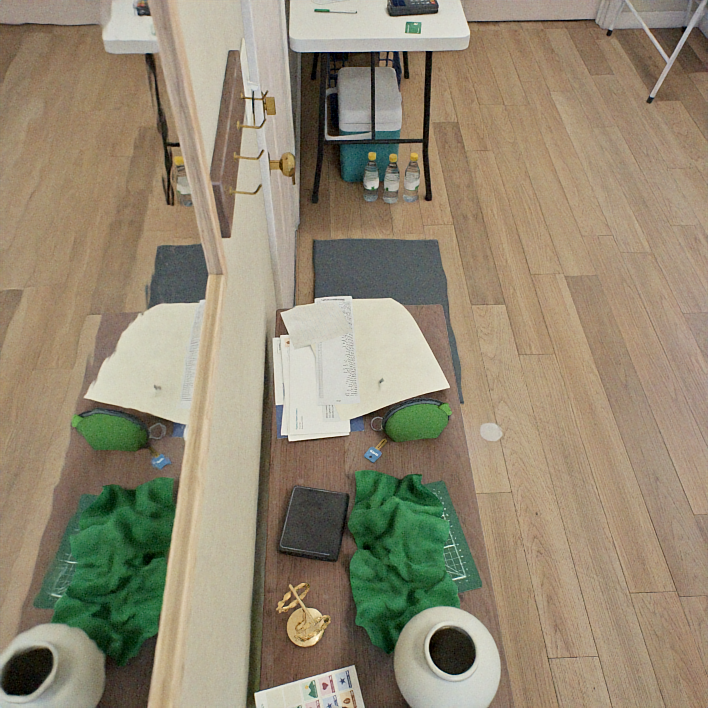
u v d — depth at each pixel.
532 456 2.044
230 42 0.935
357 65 3.044
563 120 3.250
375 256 2.604
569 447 2.066
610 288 2.514
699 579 1.807
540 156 3.056
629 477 2.002
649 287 2.519
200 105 0.692
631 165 3.017
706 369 2.269
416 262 2.581
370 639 0.935
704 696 1.625
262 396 1.225
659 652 1.687
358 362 1.233
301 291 2.488
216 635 0.699
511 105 3.334
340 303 1.353
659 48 3.291
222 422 0.771
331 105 3.107
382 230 2.715
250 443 1.028
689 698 1.622
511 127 3.207
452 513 1.055
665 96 3.396
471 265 2.587
